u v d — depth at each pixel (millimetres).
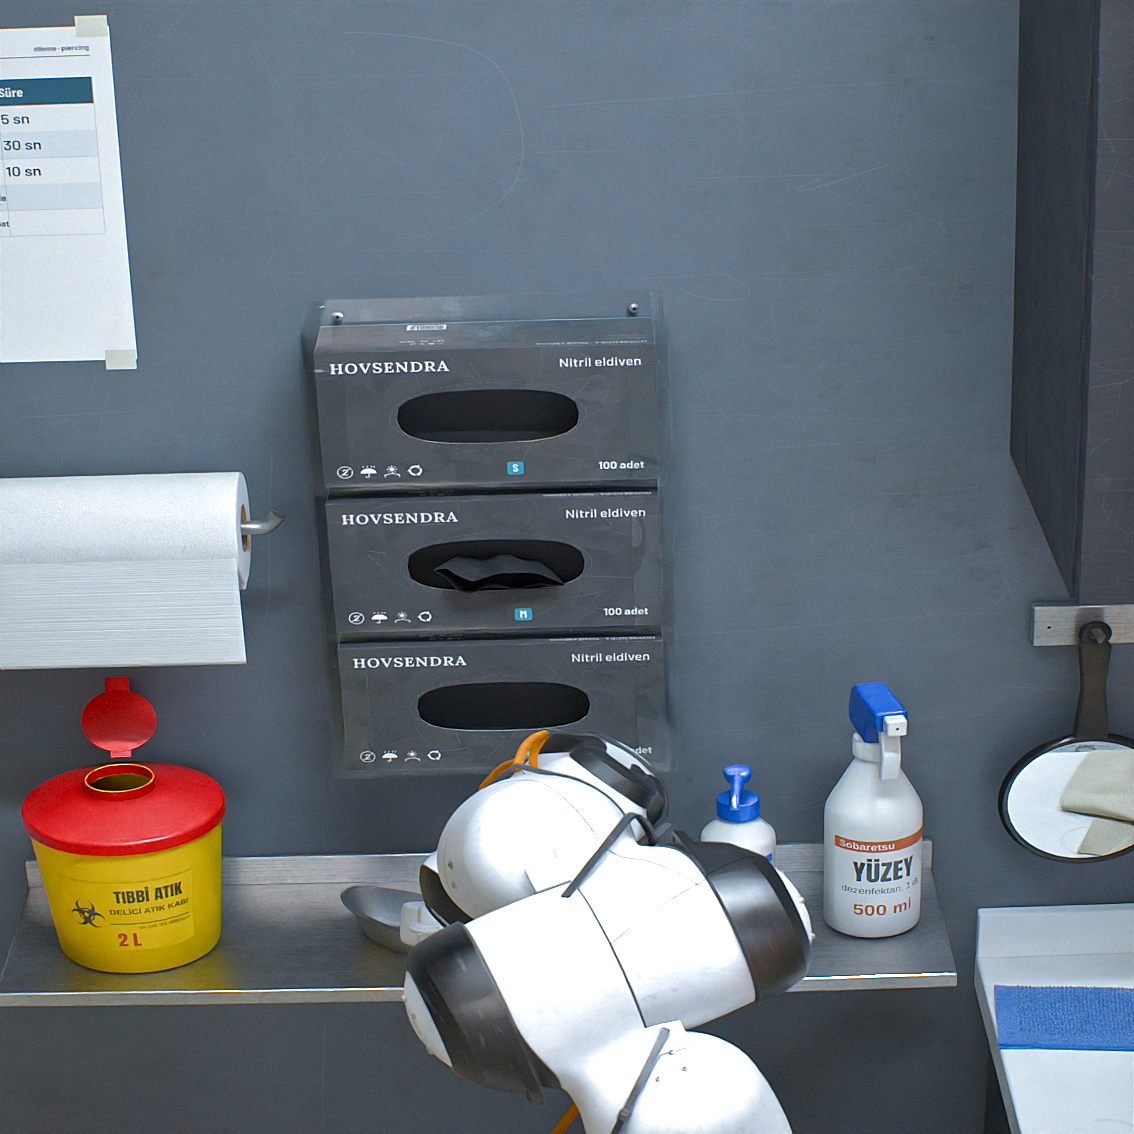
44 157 2230
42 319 2290
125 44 2190
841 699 2439
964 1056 2604
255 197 2244
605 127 2217
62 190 2242
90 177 2237
